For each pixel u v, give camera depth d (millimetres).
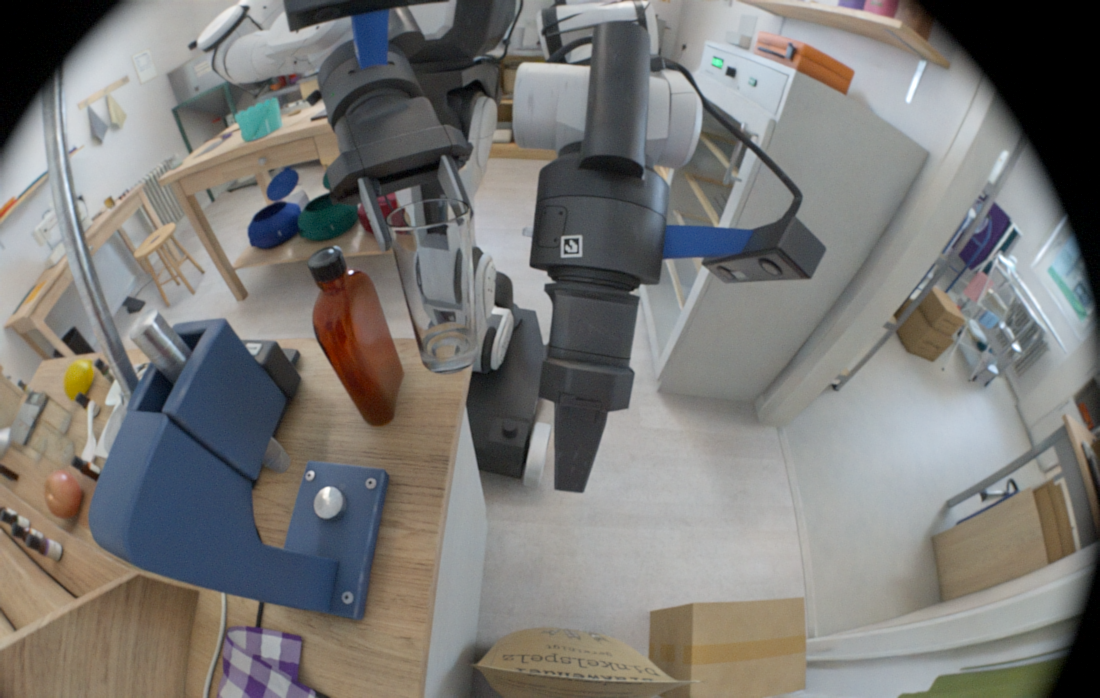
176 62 1300
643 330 1585
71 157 837
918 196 478
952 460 1298
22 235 741
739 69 574
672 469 1271
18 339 938
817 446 1325
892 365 1609
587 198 184
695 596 1061
